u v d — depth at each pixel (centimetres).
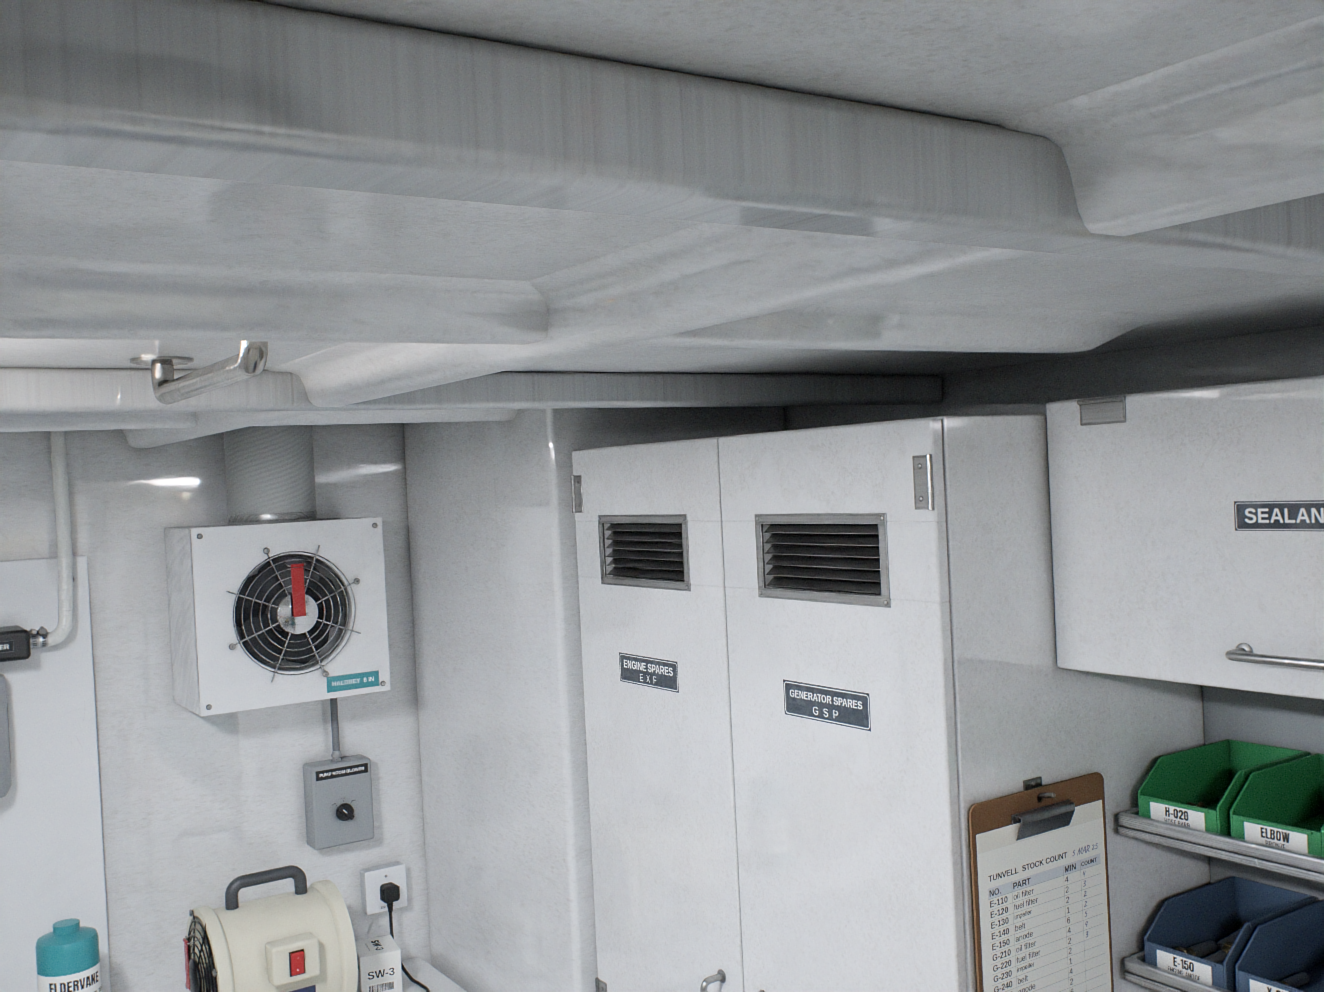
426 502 249.1
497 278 88.0
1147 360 170.4
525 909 221.8
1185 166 51.6
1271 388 124.9
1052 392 183.7
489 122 40.3
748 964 171.4
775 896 165.7
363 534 232.2
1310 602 122.6
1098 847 150.8
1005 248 59.0
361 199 62.4
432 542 247.6
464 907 243.4
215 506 237.2
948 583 139.8
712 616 174.4
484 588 229.2
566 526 207.8
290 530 224.8
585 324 92.0
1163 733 160.2
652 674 187.7
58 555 217.3
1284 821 146.6
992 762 142.9
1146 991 157.6
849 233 53.4
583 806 208.8
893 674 145.3
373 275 83.7
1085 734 151.8
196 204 61.8
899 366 181.4
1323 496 121.1
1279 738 156.0
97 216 63.3
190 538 216.4
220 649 217.8
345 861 250.0
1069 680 150.4
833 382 188.3
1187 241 61.1
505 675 223.8
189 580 217.8
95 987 203.1
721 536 172.2
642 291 85.0
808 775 158.9
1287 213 65.5
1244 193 50.6
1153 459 136.3
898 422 142.8
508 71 40.7
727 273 77.2
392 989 236.6
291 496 227.3
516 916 224.8
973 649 141.4
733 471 168.8
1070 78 48.2
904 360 171.6
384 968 236.0
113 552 227.2
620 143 43.0
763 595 164.4
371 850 253.0
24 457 219.5
